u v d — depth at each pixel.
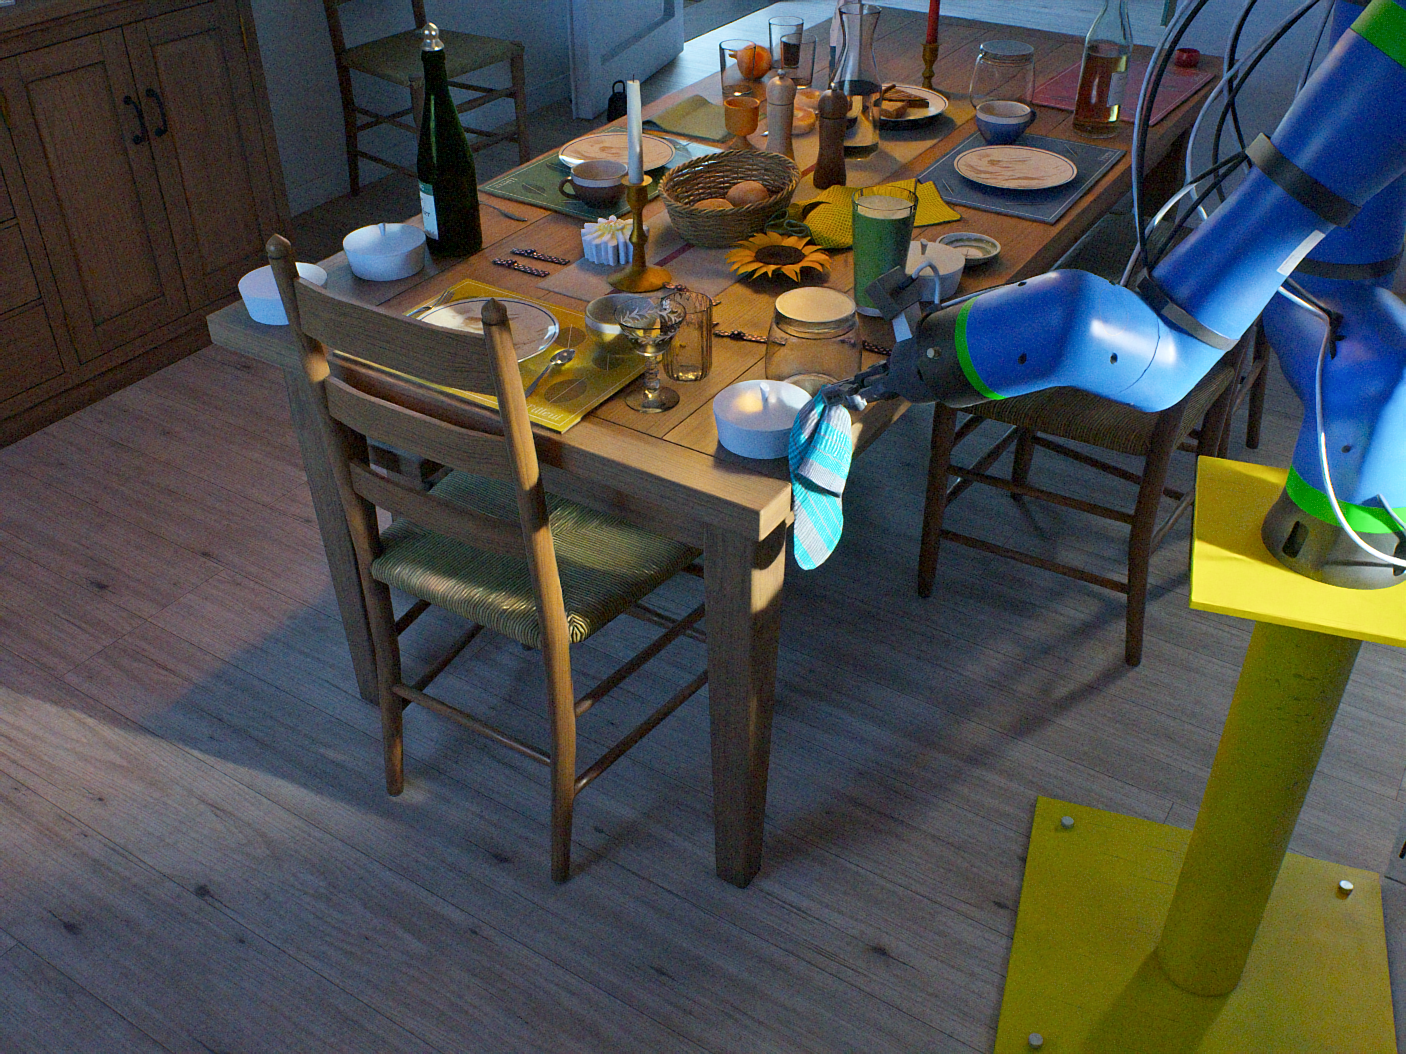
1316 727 1.533
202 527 2.758
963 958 1.885
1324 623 1.344
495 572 1.880
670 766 2.194
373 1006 1.828
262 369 3.311
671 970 1.872
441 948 1.904
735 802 1.885
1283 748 1.553
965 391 1.311
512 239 2.086
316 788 2.159
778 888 1.988
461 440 1.603
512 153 4.553
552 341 1.755
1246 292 1.234
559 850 1.962
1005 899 1.969
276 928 1.934
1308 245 1.218
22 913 1.959
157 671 2.394
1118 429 2.181
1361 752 2.211
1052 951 1.879
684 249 2.048
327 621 2.506
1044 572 2.616
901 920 1.940
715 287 1.937
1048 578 2.601
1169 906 1.941
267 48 3.851
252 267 3.439
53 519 2.785
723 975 1.865
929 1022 1.802
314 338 1.644
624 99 4.767
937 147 2.412
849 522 2.759
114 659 2.421
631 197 1.875
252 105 3.283
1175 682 2.354
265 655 2.428
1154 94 1.209
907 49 2.916
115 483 2.895
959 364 1.291
